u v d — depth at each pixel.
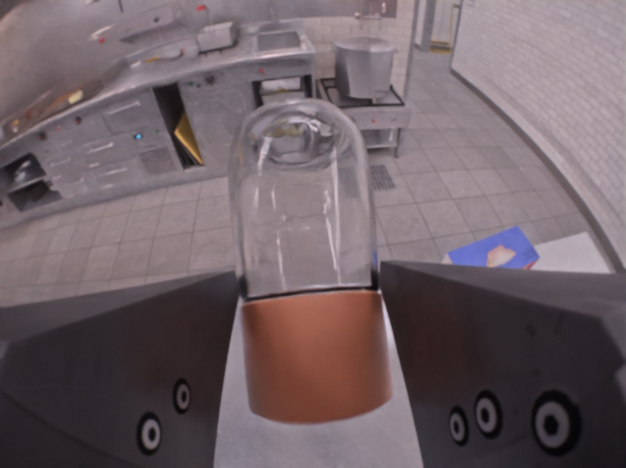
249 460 0.336
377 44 1.578
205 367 0.065
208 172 2.034
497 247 0.325
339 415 0.073
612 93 1.149
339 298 0.086
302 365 0.079
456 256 0.320
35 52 1.269
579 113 1.570
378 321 0.093
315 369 0.078
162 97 1.538
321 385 0.076
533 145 2.260
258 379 0.084
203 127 1.670
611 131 1.277
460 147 2.271
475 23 2.529
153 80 1.317
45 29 1.167
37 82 1.486
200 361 0.063
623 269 1.312
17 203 1.731
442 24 3.803
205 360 0.066
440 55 4.014
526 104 2.211
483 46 2.564
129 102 1.401
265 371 0.082
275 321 0.085
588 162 1.604
